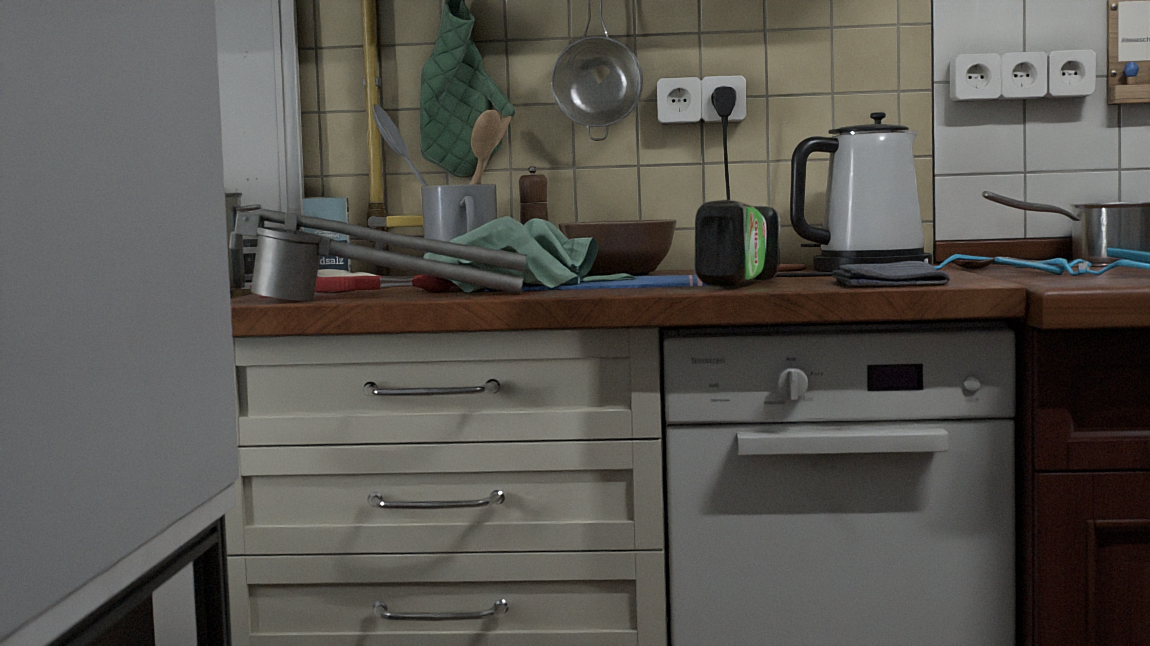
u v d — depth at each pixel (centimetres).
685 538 182.9
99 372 124.1
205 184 155.2
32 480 110.2
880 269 186.7
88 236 122.4
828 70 233.5
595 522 183.0
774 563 182.4
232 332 180.1
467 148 235.1
